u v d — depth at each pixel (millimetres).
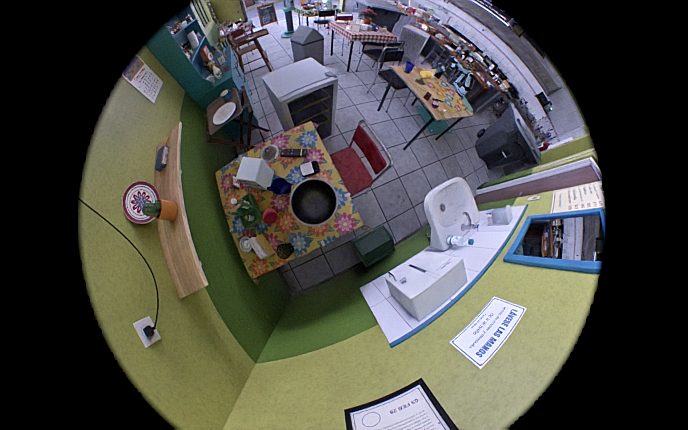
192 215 601
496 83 1063
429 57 1930
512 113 905
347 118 1715
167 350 150
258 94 1628
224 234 868
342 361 432
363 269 1377
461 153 1868
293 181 875
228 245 867
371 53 1345
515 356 99
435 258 625
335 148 1678
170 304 276
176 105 458
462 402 100
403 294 525
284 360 514
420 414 128
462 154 1869
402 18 1382
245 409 200
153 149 320
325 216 849
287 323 905
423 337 383
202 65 690
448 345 292
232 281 745
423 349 334
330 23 1054
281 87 792
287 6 839
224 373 305
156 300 219
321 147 900
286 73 802
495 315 258
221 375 285
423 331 409
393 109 1789
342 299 977
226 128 1289
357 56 1826
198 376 190
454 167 1830
